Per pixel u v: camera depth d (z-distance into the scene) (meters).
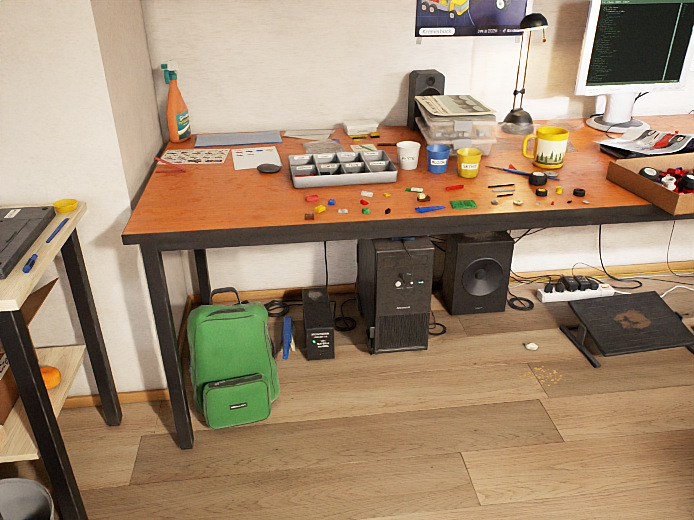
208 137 2.077
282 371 2.080
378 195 1.585
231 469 1.690
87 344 1.692
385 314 1.975
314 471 1.681
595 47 1.987
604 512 1.551
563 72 2.221
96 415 1.891
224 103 2.123
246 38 2.029
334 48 2.080
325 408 1.911
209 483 1.646
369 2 2.023
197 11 1.971
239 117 2.153
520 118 2.068
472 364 2.106
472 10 2.074
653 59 2.037
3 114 1.484
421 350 2.168
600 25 1.954
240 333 1.735
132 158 1.692
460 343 2.218
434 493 1.610
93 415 1.891
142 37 1.923
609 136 2.046
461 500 1.589
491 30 2.114
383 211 1.488
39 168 1.559
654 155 1.815
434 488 1.625
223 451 1.751
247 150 1.946
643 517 1.537
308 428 1.832
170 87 1.976
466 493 1.609
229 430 1.827
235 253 2.410
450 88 2.197
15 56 1.425
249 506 1.577
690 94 2.324
